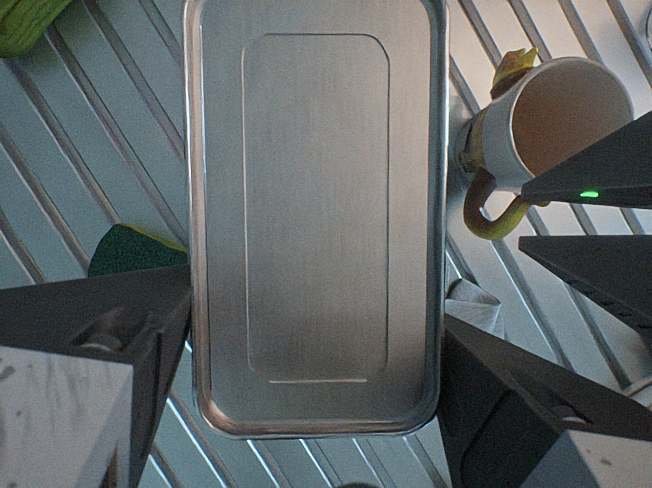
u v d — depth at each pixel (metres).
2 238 0.330
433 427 0.361
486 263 0.357
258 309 0.103
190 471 0.349
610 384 0.371
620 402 0.085
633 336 0.370
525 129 0.343
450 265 0.355
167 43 0.342
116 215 0.346
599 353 0.369
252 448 0.352
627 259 0.130
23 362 0.052
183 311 0.090
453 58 0.347
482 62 0.349
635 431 0.073
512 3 0.358
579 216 0.371
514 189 0.289
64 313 0.070
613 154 0.139
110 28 0.339
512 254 0.359
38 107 0.332
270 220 0.101
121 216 0.335
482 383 0.089
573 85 0.273
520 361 0.097
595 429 0.070
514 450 0.075
